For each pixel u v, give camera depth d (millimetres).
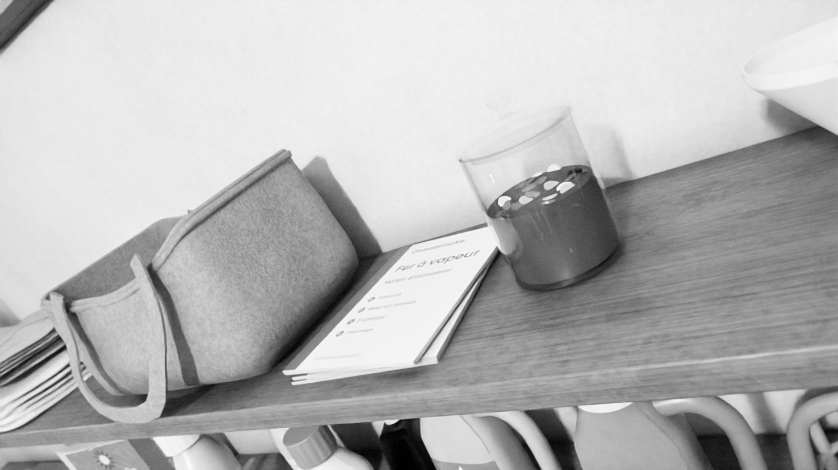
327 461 597
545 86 525
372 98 606
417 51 560
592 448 450
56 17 743
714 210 405
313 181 694
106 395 706
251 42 635
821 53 337
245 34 634
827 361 254
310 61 616
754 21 436
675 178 485
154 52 702
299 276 557
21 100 856
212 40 656
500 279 470
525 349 361
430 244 598
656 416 426
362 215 688
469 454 541
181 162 775
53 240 1009
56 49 772
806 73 281
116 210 889
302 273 563
